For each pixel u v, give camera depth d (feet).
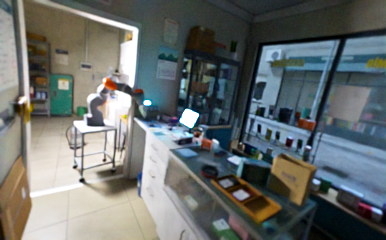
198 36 7.636
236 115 11.291
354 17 6.694
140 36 6.947
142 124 6.800
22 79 5.350
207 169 3.996
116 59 17.912
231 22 9.488
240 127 11.082
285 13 8.702
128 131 7.772
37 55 13.733
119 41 17.665
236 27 9.783
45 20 14.308
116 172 8.567
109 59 17.544
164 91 8.193
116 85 6.836
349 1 6.803
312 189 6.826
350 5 6.800
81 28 15.685
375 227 5.444
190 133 6.280
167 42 7.688
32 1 13.669
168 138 5.736
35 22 14.032
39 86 15.037
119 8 6.333
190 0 7.822
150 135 6.031
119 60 17.599
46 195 6.564
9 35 4.503
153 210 5.763
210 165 4.010
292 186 3.362
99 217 5.925
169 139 5.661
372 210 5.681
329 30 7.281
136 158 8.100
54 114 15.102
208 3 8.386
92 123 7.632
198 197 4.615
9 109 4.586
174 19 7.613
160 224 5.157
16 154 5.228
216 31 9.061
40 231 5.248
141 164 8.330
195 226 3.830
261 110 8.862
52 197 6.504
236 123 10.279
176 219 4.383
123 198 6.928
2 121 4.038
